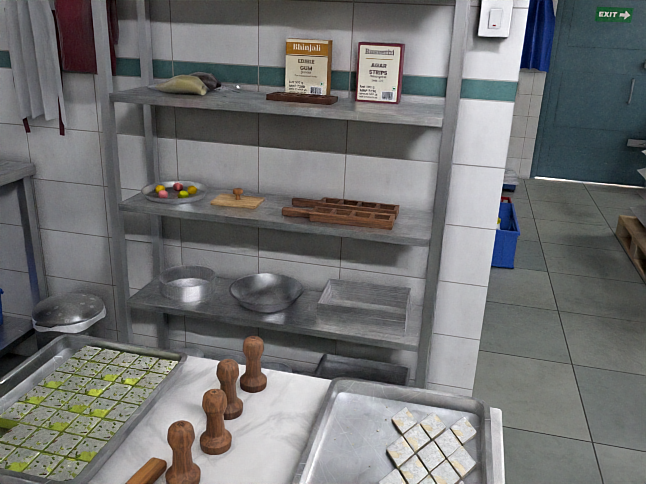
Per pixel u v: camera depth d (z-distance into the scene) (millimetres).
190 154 2104
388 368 2162
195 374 996
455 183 1917
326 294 2028
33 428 821
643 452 2169
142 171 2171
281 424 883
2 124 2247
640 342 2927
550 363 2714
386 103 1809
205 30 1946
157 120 2091
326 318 1915
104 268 2353
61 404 873
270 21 1887
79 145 2198
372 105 1761
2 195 2354
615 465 2099
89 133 2172
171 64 2011
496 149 1852
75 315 2188
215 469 792
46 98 2116
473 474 796
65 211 2308
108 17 1937
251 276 2140
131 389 921
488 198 1908
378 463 809
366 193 1998
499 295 3368
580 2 5352
